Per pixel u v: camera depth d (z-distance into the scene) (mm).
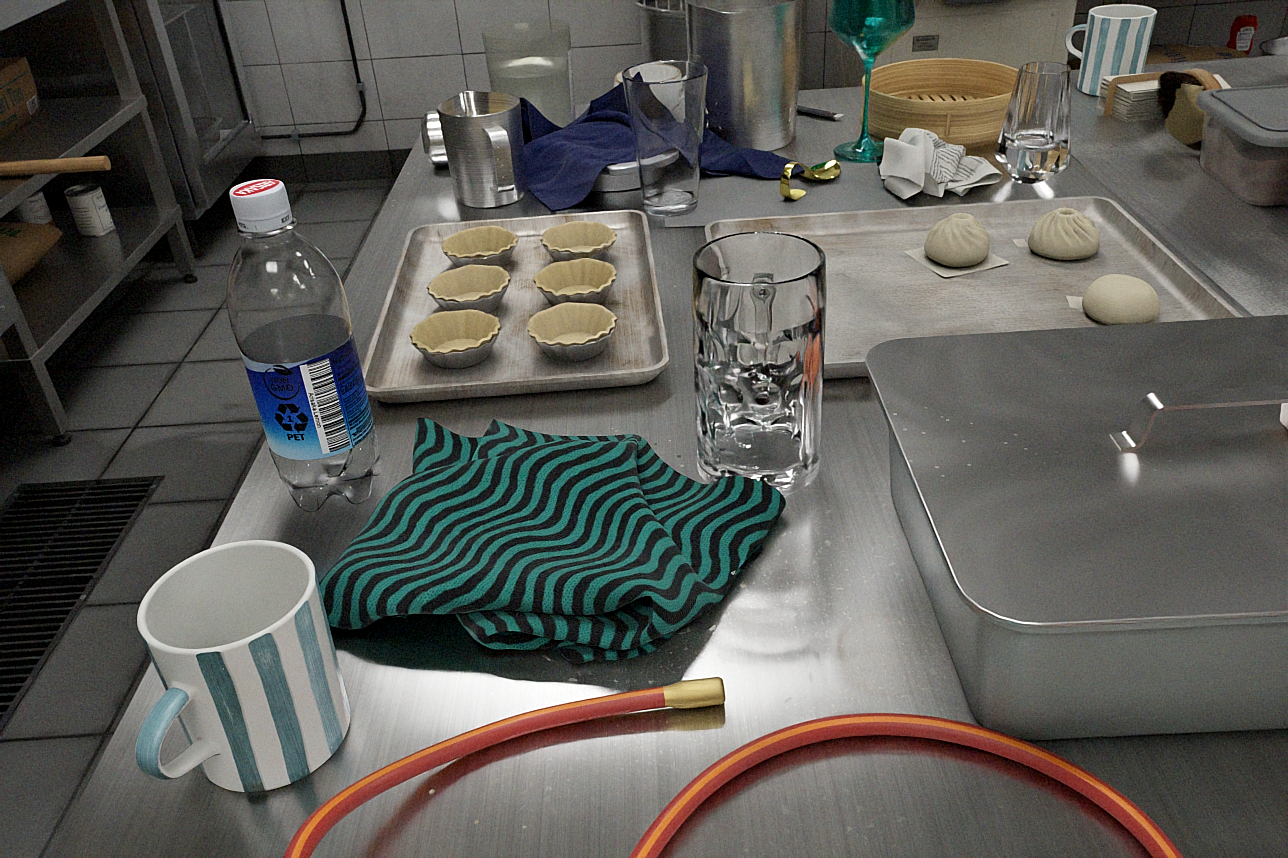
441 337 915
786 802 513
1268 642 491
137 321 2859
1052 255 992
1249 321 676
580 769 536
